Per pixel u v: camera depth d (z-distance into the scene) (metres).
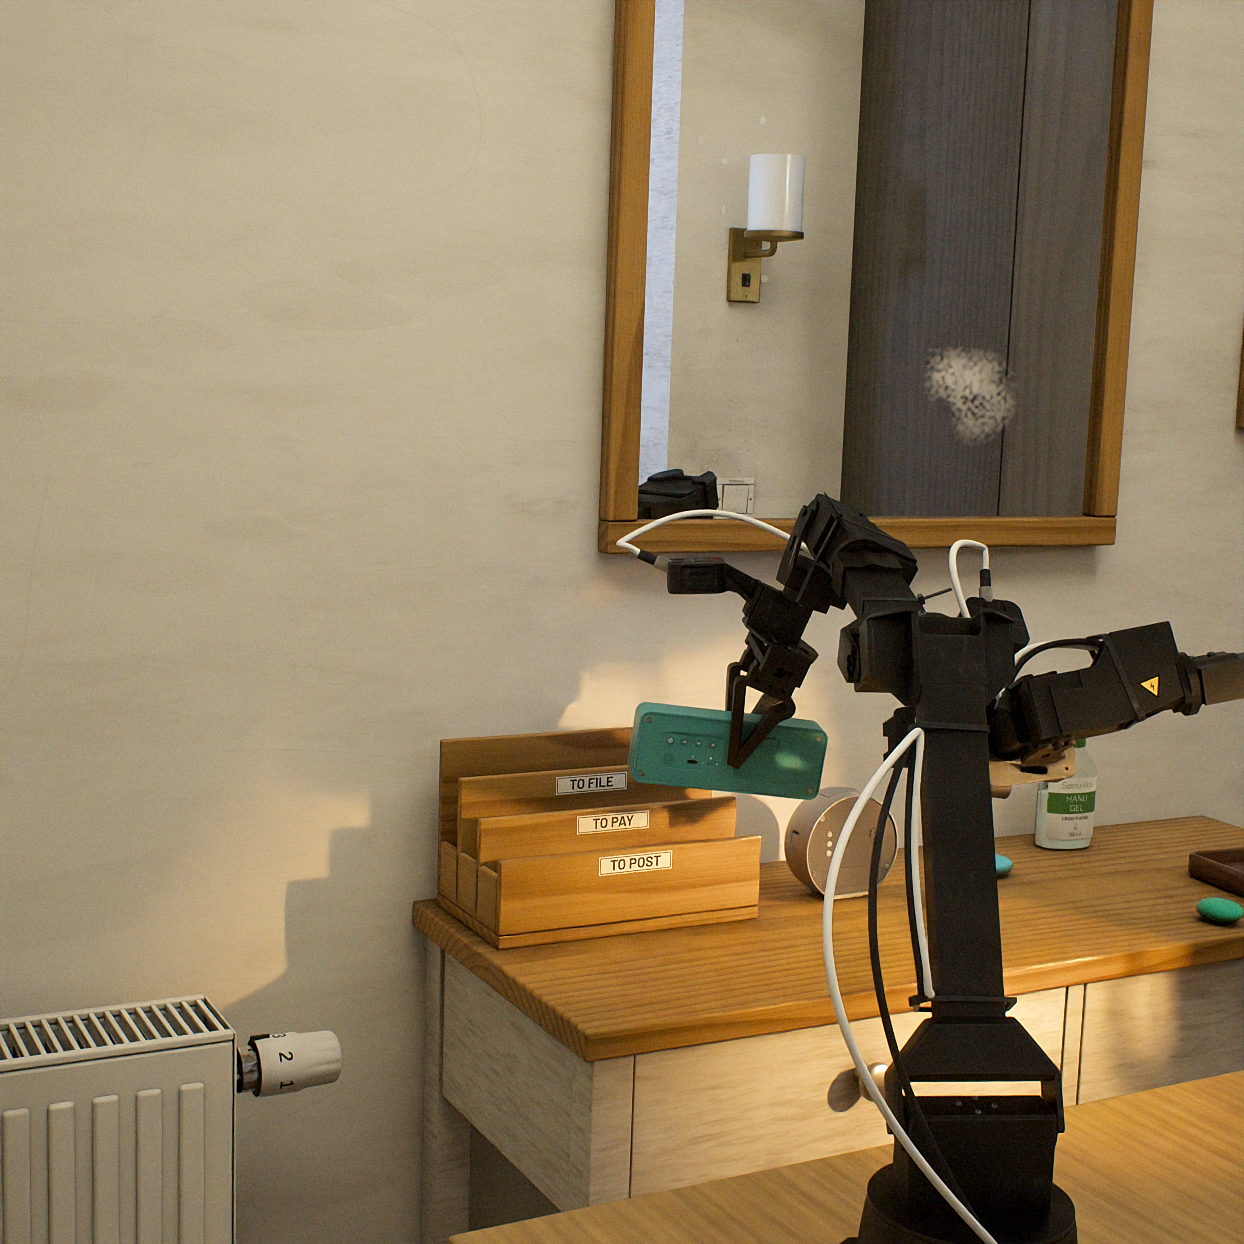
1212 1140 1.402
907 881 1.113
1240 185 1.980
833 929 1.601
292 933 1.604
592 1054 1.339
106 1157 1.419
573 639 1.689
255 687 1.557
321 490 1.559
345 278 1.543
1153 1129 1.419
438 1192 1.654
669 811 1.620
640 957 1.507
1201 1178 1.334
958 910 1.121
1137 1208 1.282
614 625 1.706
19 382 1.436
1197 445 2.004
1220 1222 1.265
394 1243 1.692
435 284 1.580
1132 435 1.960
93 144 1.436
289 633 1.564
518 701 1.672
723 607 1.757
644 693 1.731
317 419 1.549
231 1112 1.465
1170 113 1.922
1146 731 2.029
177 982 1.562
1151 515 1.988
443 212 1.574
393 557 1.598
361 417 1.567
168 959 1.556
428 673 1.628
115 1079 1.417
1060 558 1.938
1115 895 1.737
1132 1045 1.608
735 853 1.605
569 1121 1.403
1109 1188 1.312
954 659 1.164
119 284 1.460
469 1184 1.668
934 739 1.148
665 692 1.741
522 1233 1.214
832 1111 1.467
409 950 1.657
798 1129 1.454
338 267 1.539
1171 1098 1.482
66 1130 1.402
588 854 1.538
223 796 1.558
